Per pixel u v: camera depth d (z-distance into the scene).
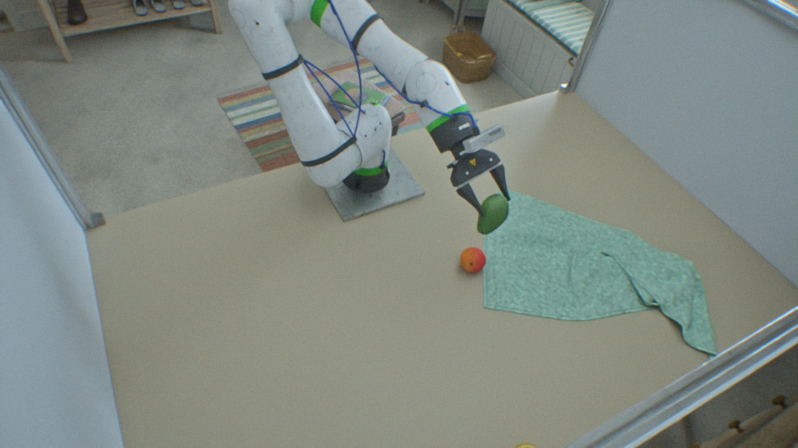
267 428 1.109
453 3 3.531
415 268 1.410
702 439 1.889
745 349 0.622
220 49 3.277
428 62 1.056
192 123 2.803
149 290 1.305
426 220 1.524
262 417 1.124
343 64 3.260
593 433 0.542
